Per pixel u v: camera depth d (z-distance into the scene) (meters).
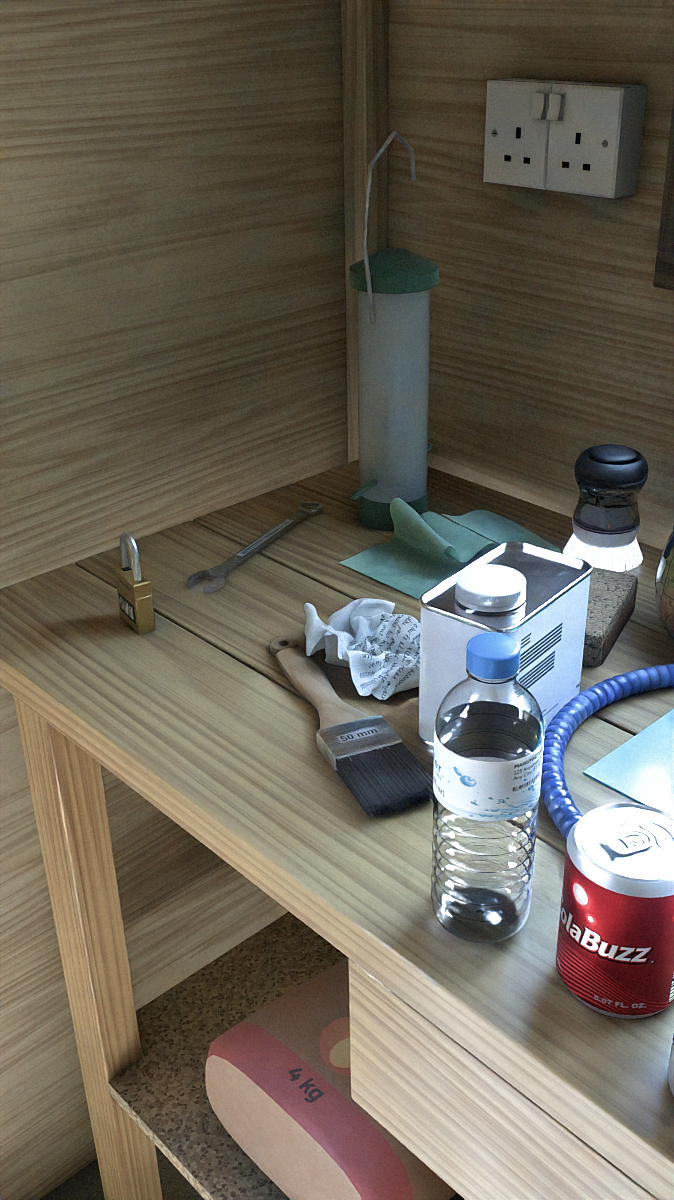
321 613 0.970
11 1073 1.328
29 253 1.002
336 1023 1.113
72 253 1.030
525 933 0.642
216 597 0.999
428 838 0.715
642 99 0.967
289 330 1.233
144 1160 1.301
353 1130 1.004
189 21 1.031
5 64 0.933
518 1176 0.621
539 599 0.759
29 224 0.993
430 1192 1.008
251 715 0.838
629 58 0.968
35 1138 1.394
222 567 1.034
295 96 1.136
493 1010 0.595
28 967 1.290
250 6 1.068
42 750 1.025
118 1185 1.309
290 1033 1.100
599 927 0.564
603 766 0.773
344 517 1.141
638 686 0.842
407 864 0.694
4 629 0.956
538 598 0.761
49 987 1.323
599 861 0.560
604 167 0.981
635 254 1.027
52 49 0.955
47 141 0.979
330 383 1.301
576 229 1.063
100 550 1.162
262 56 1.095
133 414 1.133
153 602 0.993
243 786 0.764
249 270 1.170
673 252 0.962
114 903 1.127
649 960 0.565
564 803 0.715
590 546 1.021
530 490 1.212
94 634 0.946
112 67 0.996
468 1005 0.599
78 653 0.920
